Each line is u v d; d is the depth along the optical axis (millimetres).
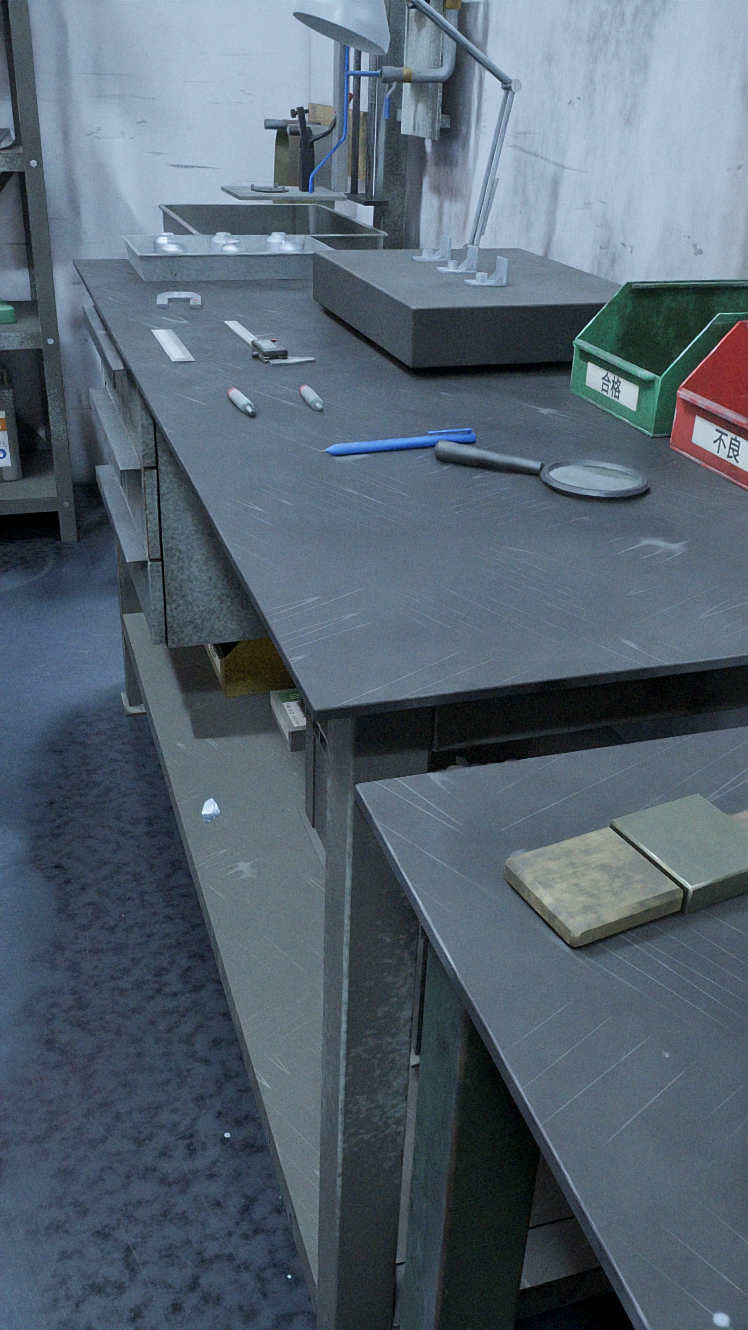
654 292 1169
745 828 490
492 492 903
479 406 1130
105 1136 1310
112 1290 1147
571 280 1364
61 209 2928
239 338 1368
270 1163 1286
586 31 1633
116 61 2815
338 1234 844
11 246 2932
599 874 457
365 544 796
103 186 2933
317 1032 1195
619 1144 358
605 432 1064
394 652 652
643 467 973
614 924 437
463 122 2074
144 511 1527
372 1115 795
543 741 1533
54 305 2633
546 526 840
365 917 708
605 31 1585
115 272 1752
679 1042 396
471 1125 547
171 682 1851
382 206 2274
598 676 638
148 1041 1439
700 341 1021
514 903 459
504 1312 629
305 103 2988
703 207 1417
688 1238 330
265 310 1526
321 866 1441
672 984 421
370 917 709
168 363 1245
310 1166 1050
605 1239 329
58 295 3019
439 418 1087
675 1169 350
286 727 1670
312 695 604
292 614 692
